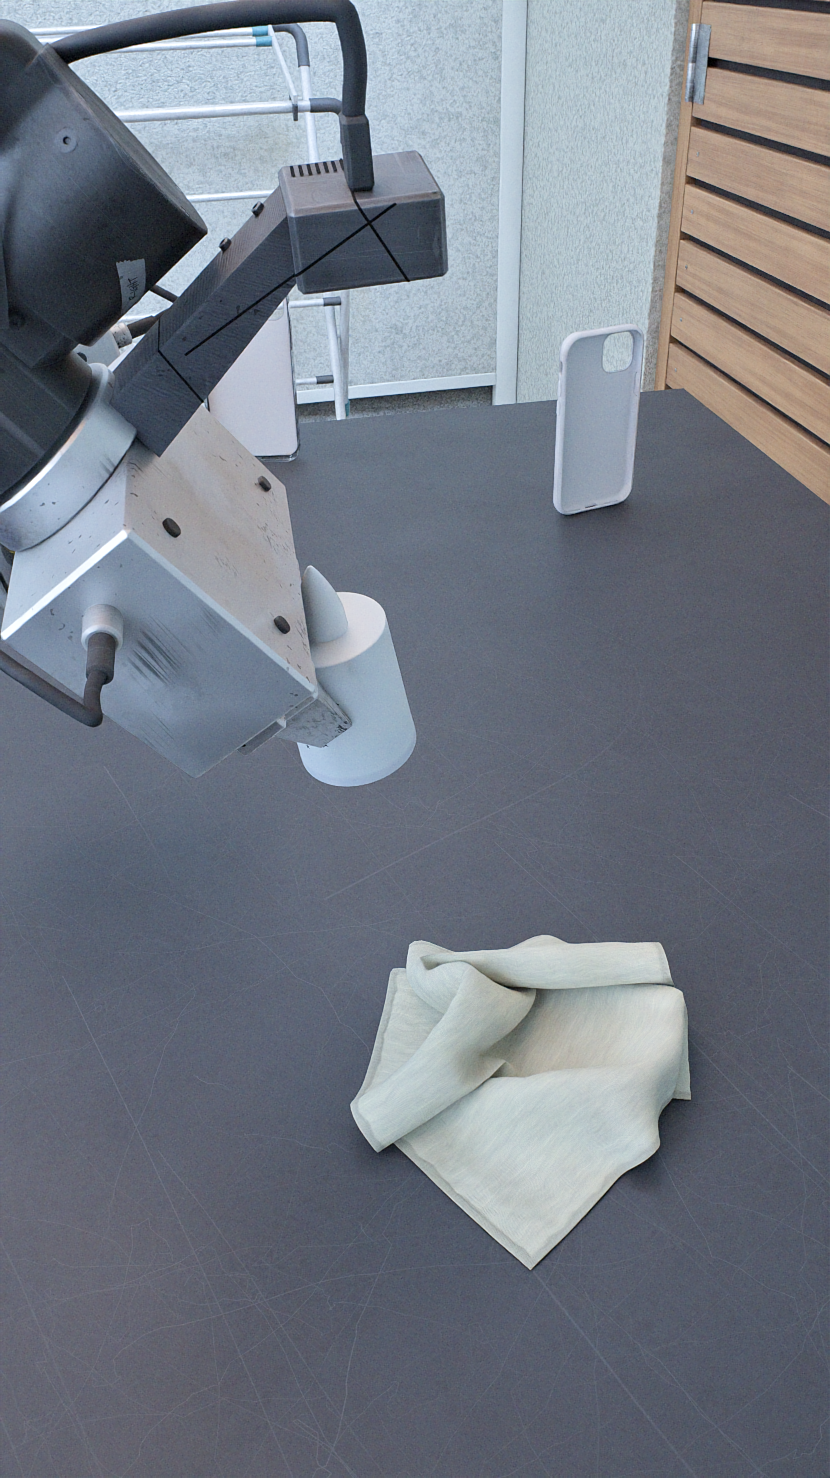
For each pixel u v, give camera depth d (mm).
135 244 305
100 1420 380
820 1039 505
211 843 623
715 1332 400
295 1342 401
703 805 640
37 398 326
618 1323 404
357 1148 465
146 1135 472
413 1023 516
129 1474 366
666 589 846
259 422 1052
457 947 556
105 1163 462
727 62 1602
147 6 2077
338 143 2277
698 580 857
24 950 560
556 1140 457
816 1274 417
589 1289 414
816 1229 431
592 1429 375
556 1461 367
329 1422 379
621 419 936
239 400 1040
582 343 884
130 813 645
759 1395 382
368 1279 420
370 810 643
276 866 606
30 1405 384
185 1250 430
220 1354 398
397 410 2642
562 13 2051
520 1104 459
